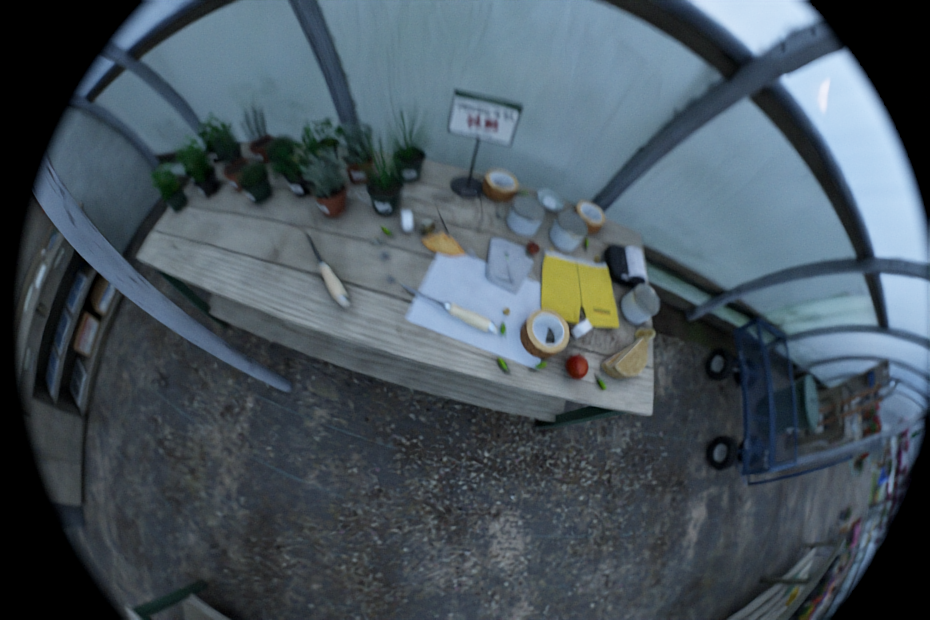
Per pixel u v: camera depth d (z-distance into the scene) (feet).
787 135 1.167
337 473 3.641
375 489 3.667
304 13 1.269
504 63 2.138
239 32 1.322
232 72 2.025
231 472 3.161
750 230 2.992
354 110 3.188
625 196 3.724
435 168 2.999
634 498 4.206
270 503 3.161
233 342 4.001
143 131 2.582
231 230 2.237
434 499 3.772
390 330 2.177
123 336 3.195
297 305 2.101
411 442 4.058
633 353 2.283
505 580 3.352
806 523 4.105
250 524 2.894
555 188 4.101
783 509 4.353
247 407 3.671
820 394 4.436
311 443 3.730
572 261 2.761
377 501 3.597
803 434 4.860
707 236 3.716
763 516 4.224
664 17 0.939
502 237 2.754
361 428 3.991
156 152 3.753
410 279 2.379
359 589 2.895
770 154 1.585
